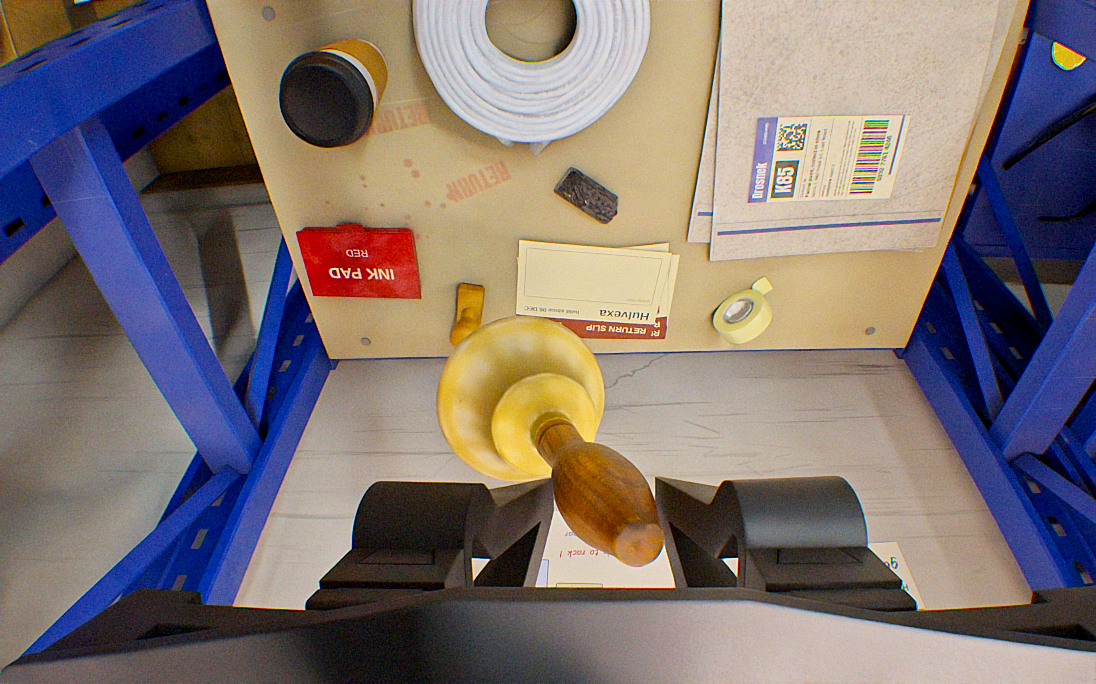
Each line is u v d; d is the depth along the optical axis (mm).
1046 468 492
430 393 778
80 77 318
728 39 439
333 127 406
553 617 57
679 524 140
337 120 403
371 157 527
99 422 768
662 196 548
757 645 55
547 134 454
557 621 57
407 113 500
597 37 409
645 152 520
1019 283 908
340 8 441
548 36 456
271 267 1036
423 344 675
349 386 795
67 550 619
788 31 431
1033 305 605
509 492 141
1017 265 627
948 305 706
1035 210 774
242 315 932
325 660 60
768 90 463
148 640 64
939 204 525
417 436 723
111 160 370
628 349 674
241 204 1242
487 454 273
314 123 404
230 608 83
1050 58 632
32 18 453
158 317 440
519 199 553
